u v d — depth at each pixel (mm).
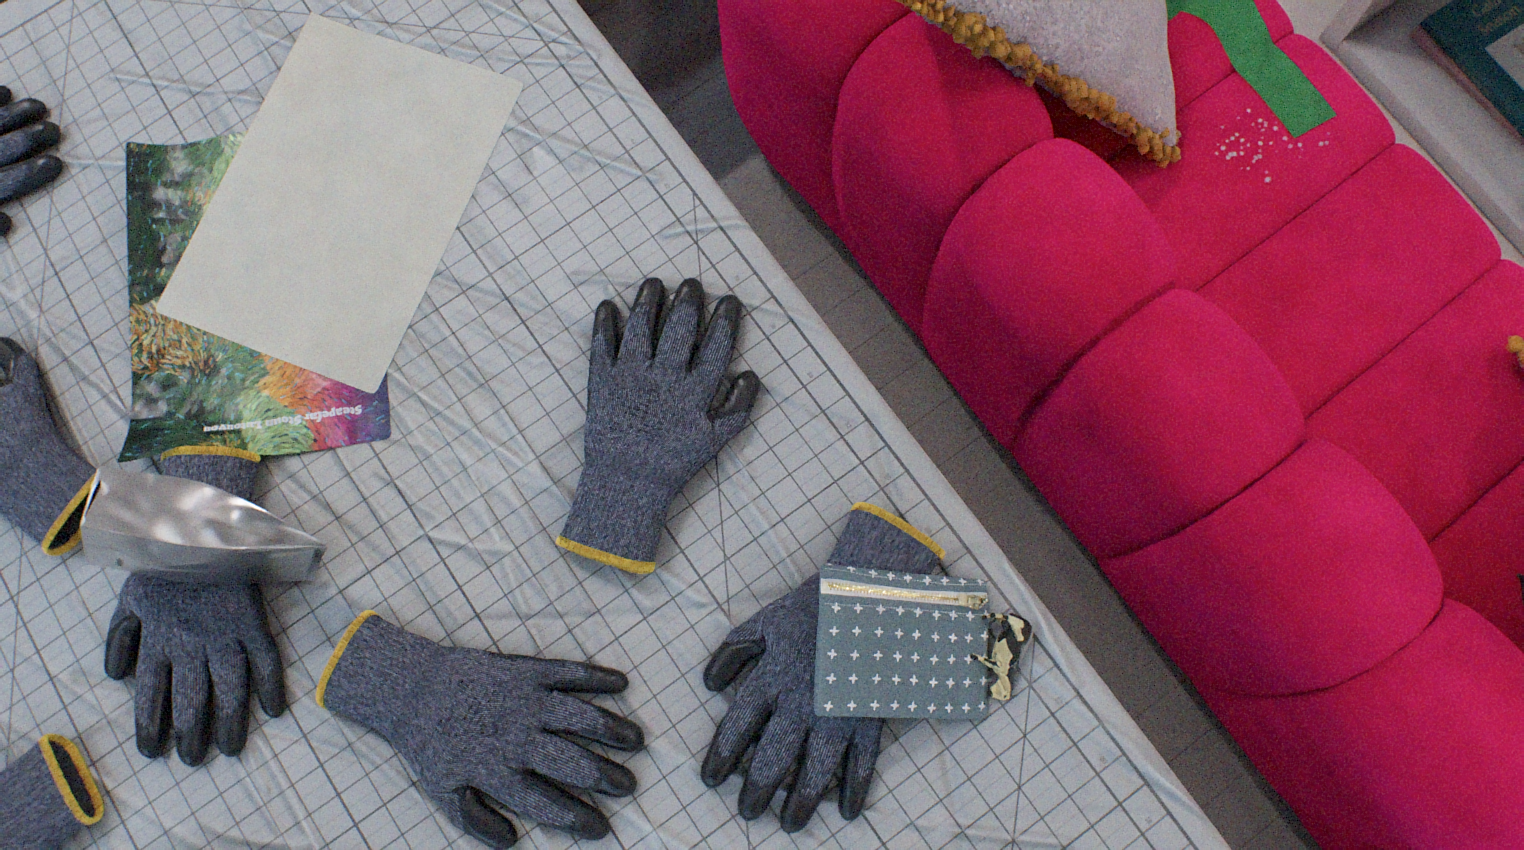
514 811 760
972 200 1216
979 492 1752
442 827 759
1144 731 1647
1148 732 1646
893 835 745
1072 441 1295
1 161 896
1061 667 770
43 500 799
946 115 1207
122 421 847
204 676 777
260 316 864
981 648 765
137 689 772
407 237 877
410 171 893
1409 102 1850
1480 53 1833
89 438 845
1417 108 1847
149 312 867
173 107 920
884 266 1570
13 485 803
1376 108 1497
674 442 789
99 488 694
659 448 788
